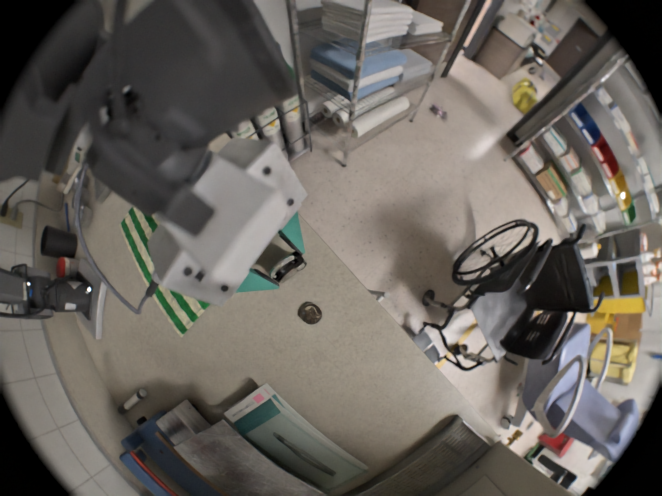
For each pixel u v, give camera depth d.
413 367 0.246
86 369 0.188
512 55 1.189
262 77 0.050
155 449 0.157
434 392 0.238
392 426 0.229
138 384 0.223
